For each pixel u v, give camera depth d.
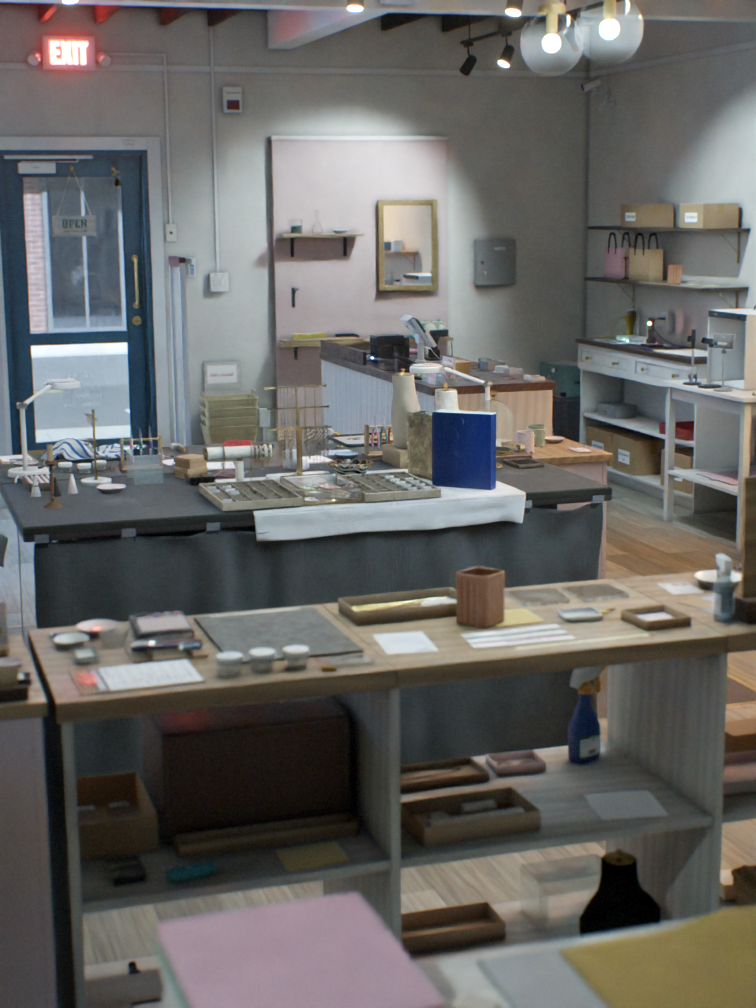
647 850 3.679
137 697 2.922
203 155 10.151
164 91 10.007
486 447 4.954
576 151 10.918
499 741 5.064
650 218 9.727
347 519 4.760
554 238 10.981
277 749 3.270
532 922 3.732
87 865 3.149
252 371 10.495
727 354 8.736
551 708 5.105
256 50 10.136
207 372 10.388
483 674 3.129
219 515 4.643
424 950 3.597
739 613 3.393
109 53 9.854
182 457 5.252
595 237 10.918
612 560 8.036
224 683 2.986
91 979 3.479
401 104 10.486
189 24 9.981
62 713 2.884
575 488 4.992
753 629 3.324
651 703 3.609
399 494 4.802
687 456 9.285
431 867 4.340
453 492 4.944
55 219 9.994
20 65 9.712
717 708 3.320
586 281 11.102
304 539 4.747
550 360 11.132
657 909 3.496
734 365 8.761
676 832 3.534
